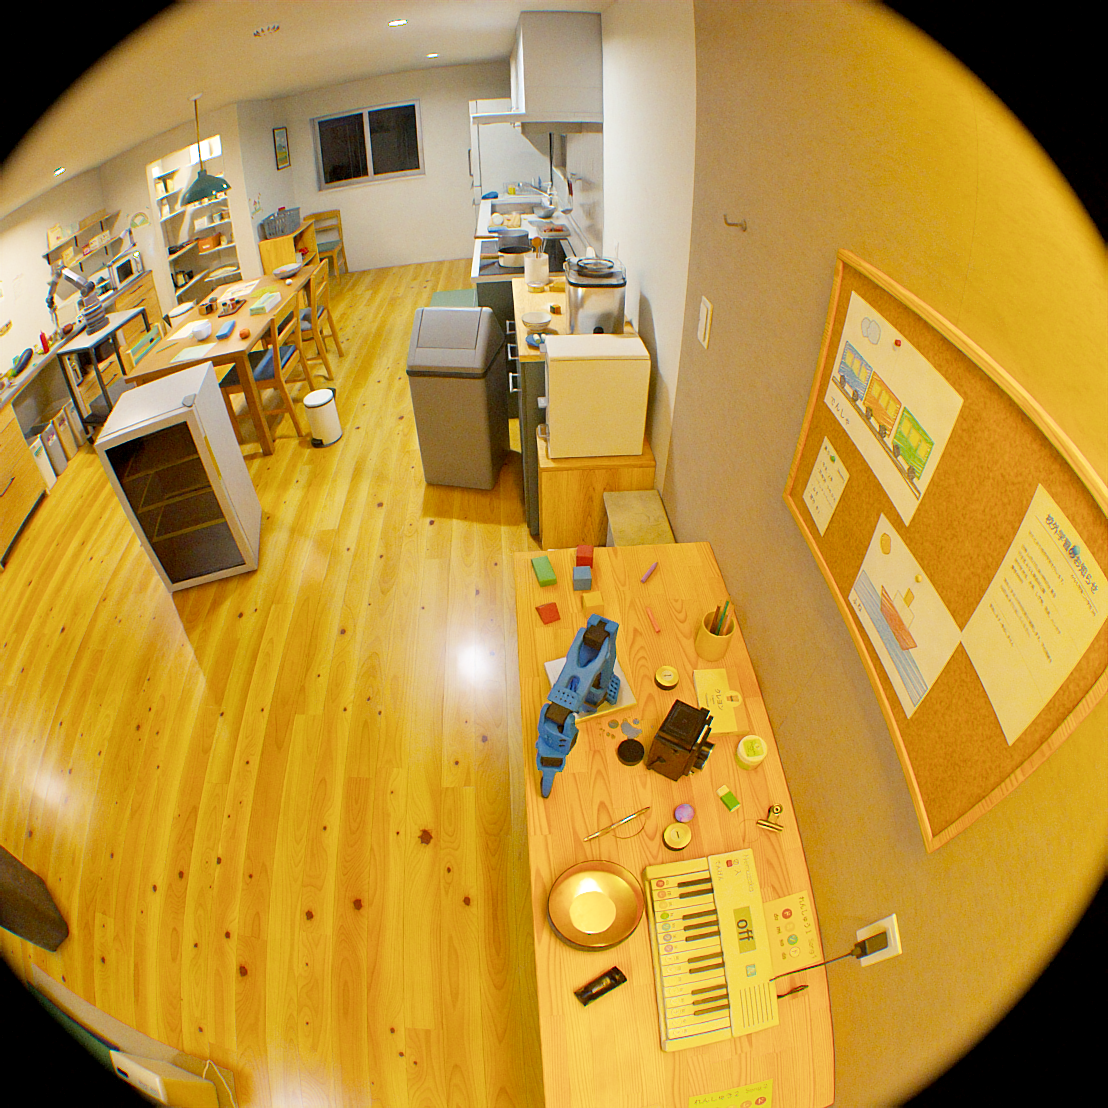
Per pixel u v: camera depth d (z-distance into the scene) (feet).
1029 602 1.254
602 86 6.348
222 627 7.276
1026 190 0.823
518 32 6.275
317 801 5.575
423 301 15.471
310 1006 3.926
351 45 6.554
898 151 1.453
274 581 7.870
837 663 2.685
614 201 7.037
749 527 3.872
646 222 5.605
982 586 1.512
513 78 10.175
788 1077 1.816
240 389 9.712
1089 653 0.942
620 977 2.391
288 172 15.171
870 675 2.266
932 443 1.750
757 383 3.480
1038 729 1.153
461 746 6.077
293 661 6.887
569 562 4.653
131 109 4.820
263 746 6.023
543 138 13.764
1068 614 1.056
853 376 2.261
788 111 2.172
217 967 4.061
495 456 8.908
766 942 2.390
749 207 3.055
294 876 4.943
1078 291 0.789
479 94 14.207
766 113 2.416
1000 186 0.957
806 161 2.208
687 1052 2.087
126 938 4.024
